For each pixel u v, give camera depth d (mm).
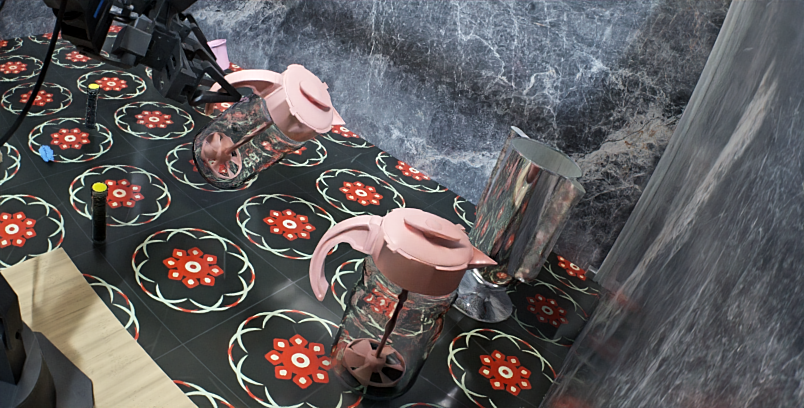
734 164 271
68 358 428
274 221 804
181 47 539
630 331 333
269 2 1234
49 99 855
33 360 328
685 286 243
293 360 580
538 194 674
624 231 931
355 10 1119
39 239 561
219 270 663
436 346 686
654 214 663
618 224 953
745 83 362
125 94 986
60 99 871
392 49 1099
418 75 1085
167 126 935
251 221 782
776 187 164
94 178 716
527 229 698
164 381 464
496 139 1036
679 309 228
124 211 683
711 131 464
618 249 946
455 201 1078
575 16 895
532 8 931
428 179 1124
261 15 1256
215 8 1334
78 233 605
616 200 944
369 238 519
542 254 693
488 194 738
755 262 150
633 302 402
